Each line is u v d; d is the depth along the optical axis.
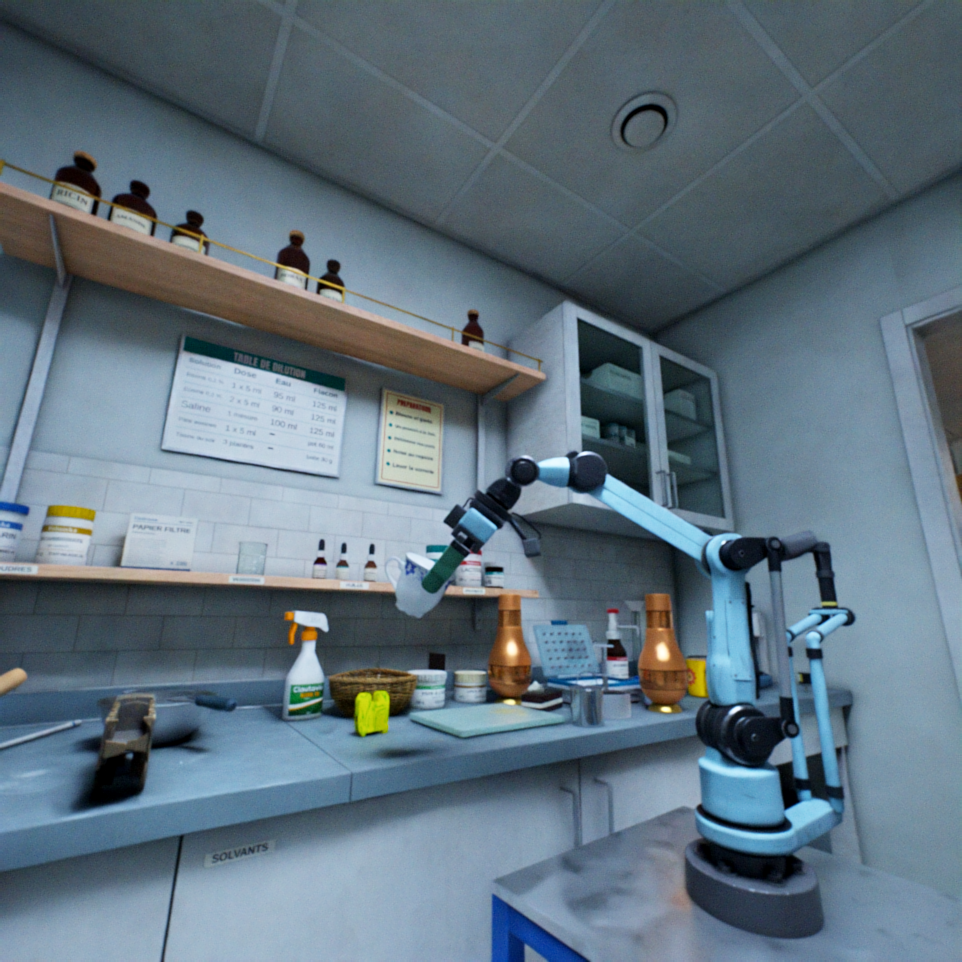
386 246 1.694
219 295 1.220
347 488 1.448
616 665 1.681
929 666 1.445
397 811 0.757
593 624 1.860
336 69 1.293
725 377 2.123
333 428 1.449
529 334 1.794
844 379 1.739
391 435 1.550
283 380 1.394
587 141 1.480
